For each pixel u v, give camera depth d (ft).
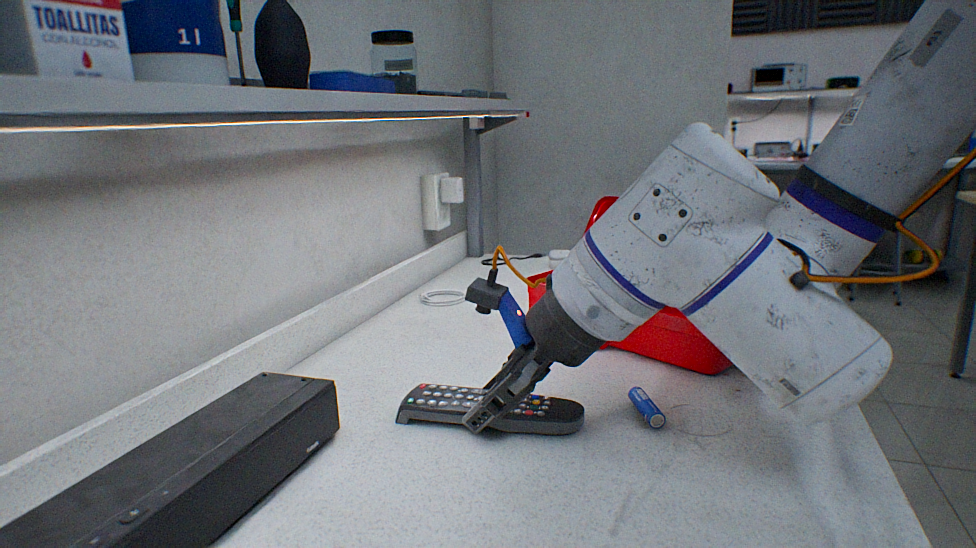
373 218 3.610
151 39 1.545
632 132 5.262
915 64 1.720
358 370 2.678
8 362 1.722
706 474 1.811
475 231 4.694
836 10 12.451
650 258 1.696
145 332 2.146
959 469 6.273
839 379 1.555
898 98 1.749
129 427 1.957
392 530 1.622
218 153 2.427
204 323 2.402
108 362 2.016
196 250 2.345
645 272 1.713
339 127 3.225
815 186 1.909
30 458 1.674
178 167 2.245
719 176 1.586
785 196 2.025
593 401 2.299
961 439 6.814
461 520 1.650
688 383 2.417
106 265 1.992
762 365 1.645
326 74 2.161
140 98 1.315
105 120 1.256
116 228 2.019
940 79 1.684
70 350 1.891
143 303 2.132
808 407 1.614
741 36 13.194
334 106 2.006
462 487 1.798
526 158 5.635
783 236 1.975
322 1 3.030
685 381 2.436
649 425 2.077
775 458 1.878
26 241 1.751
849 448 1.915
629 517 1.633
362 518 1.676
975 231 7.828
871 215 1.843
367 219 3.545
